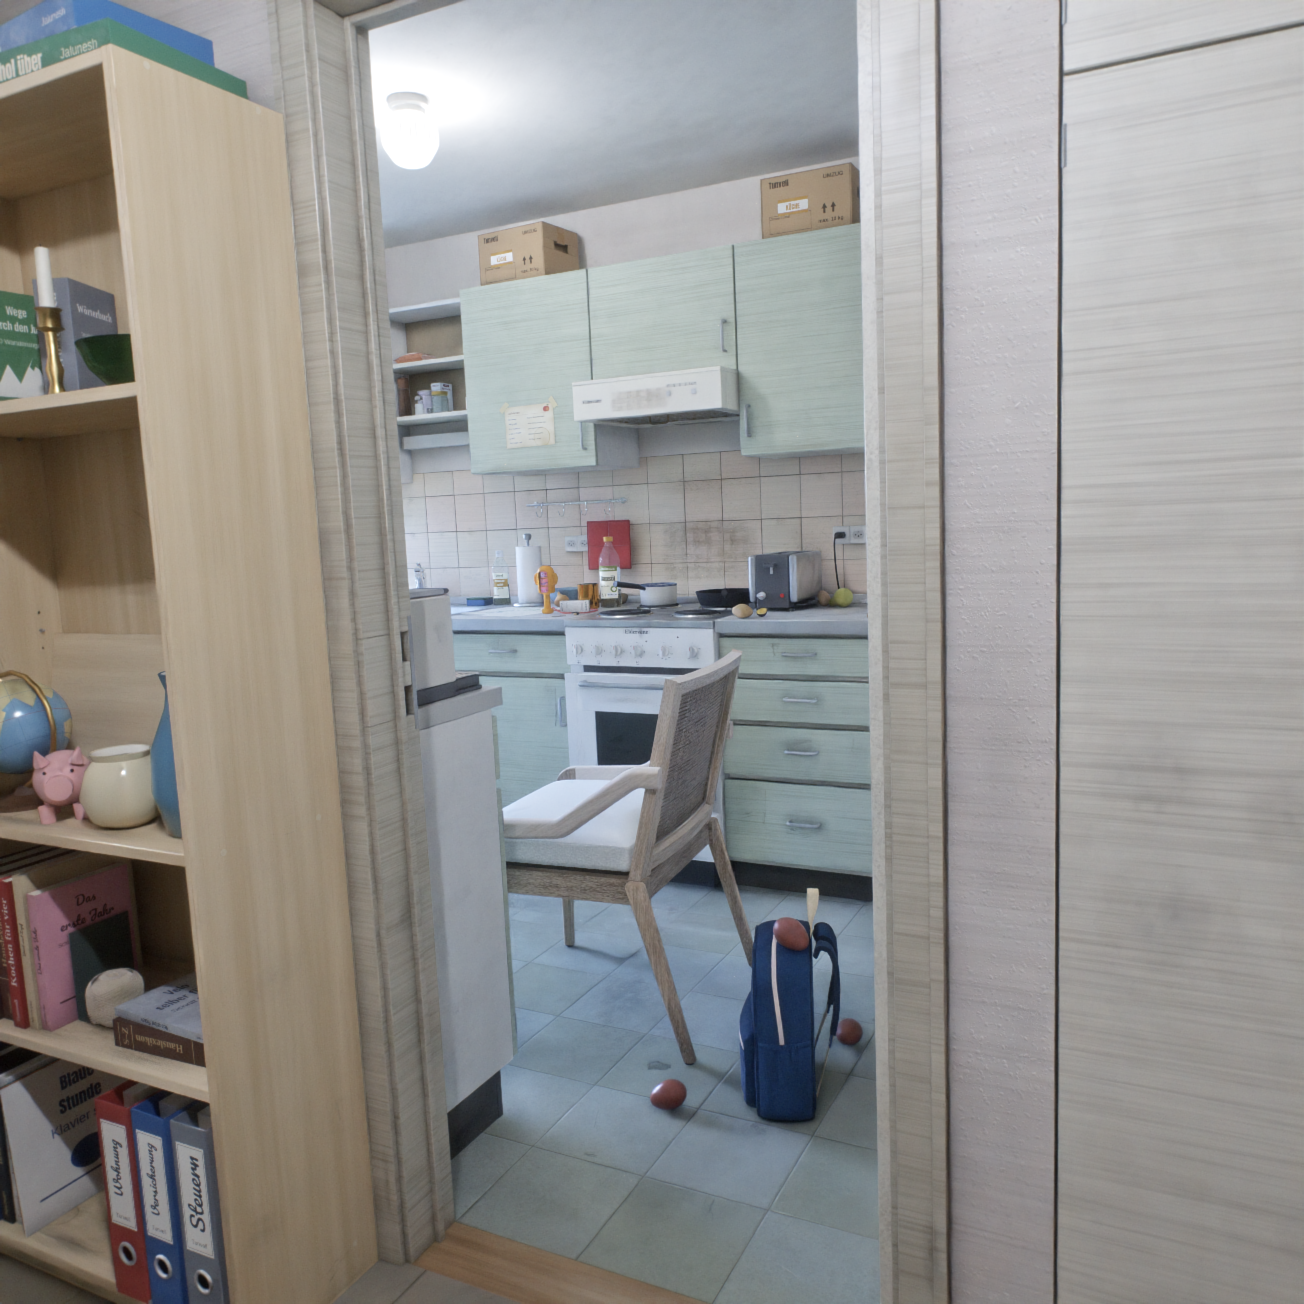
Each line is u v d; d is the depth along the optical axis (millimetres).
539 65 2756
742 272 3461
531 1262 1798
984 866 1277
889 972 1349
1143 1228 1251
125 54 1352
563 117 3120
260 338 1554
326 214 1592
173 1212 1576
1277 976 1152
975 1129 1326
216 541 1491
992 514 1220
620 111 3093
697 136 3326
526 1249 1830
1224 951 1172
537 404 3871
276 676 1593
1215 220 1085
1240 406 1097
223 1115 1520
